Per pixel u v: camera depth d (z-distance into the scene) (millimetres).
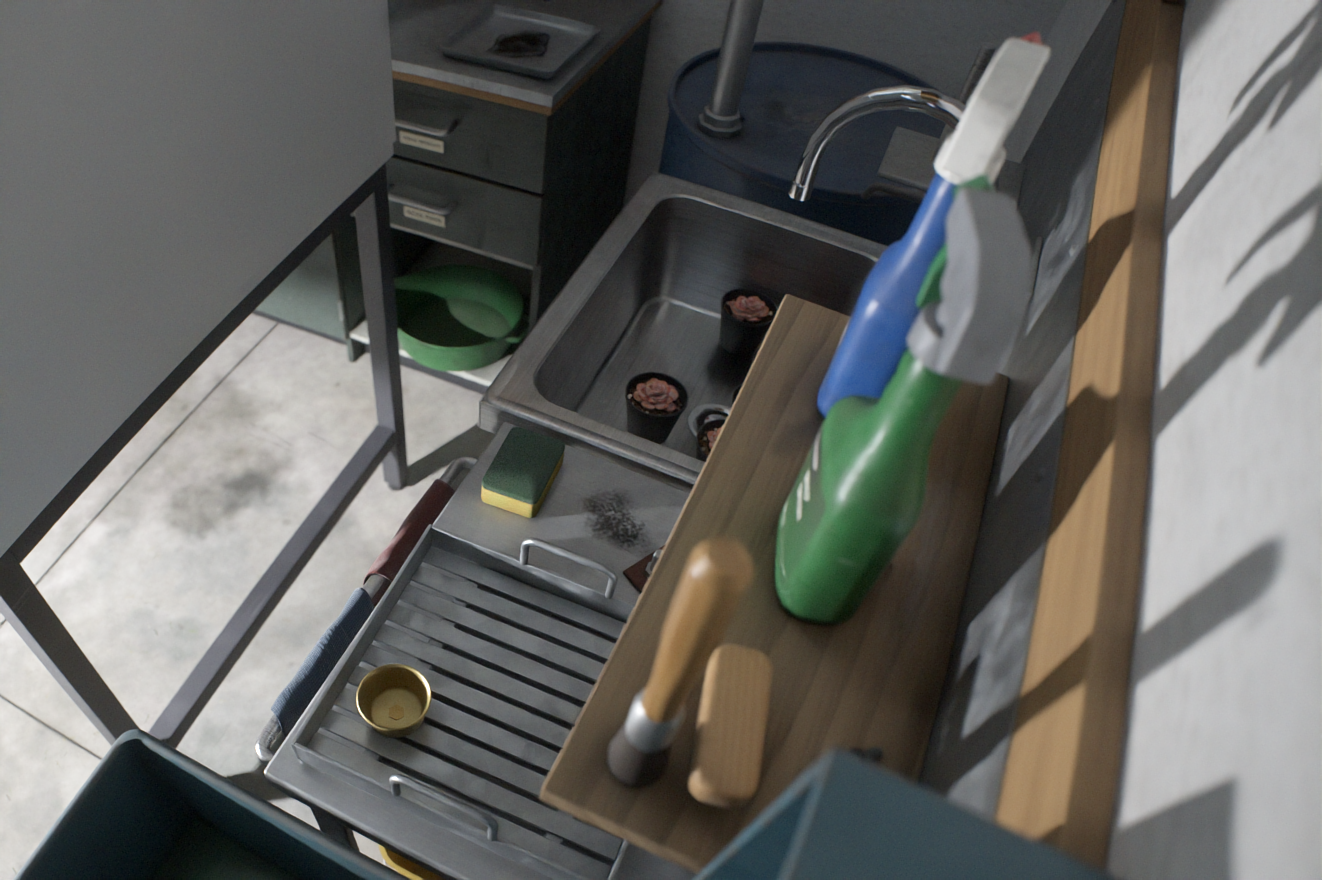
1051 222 736
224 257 1131
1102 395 448
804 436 635
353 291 2206
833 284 1281
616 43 1623
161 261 1024
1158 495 379
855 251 1225
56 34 752
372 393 2314
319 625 1941
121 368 1042
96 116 837
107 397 1040
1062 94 943
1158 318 461
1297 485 280
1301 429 291
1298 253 343
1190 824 261
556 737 808
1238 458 323
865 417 453
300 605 1969
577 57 1541
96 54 802
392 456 2027
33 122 773
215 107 987
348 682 841
